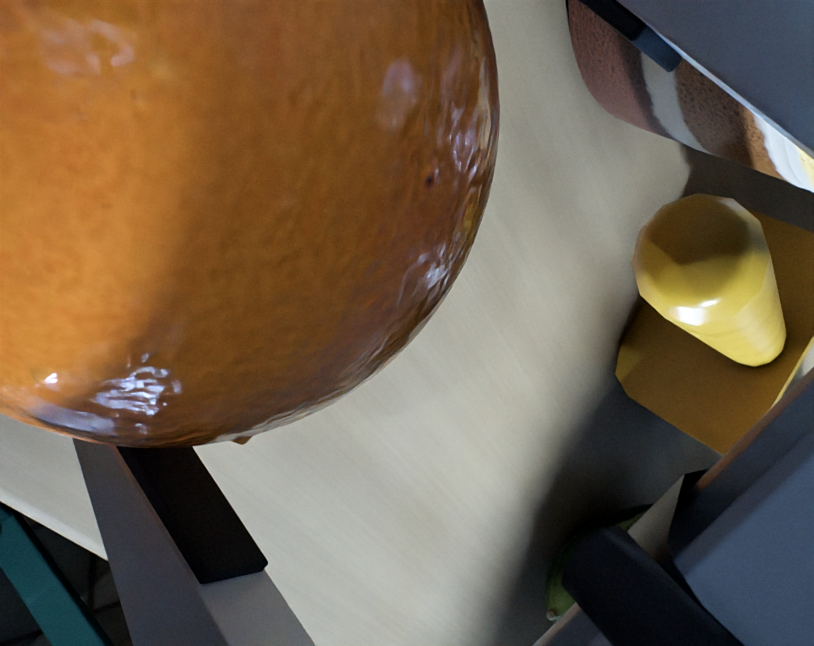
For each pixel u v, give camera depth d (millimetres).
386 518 244
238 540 122
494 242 225
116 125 75
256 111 78
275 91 78
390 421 228
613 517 309
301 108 80
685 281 157
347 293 90
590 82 216
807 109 79
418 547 259
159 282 81
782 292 261
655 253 160
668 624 58
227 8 76
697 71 188
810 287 256
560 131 224
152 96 75
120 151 76
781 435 76
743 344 202
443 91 91
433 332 225
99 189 77
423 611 275
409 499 247
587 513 319
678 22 85
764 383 257
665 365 275
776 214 317
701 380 268
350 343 96
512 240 230
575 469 300
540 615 328
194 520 120
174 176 77
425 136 90
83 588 1338
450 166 95
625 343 285
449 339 230
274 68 78
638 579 61
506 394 256
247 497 206
